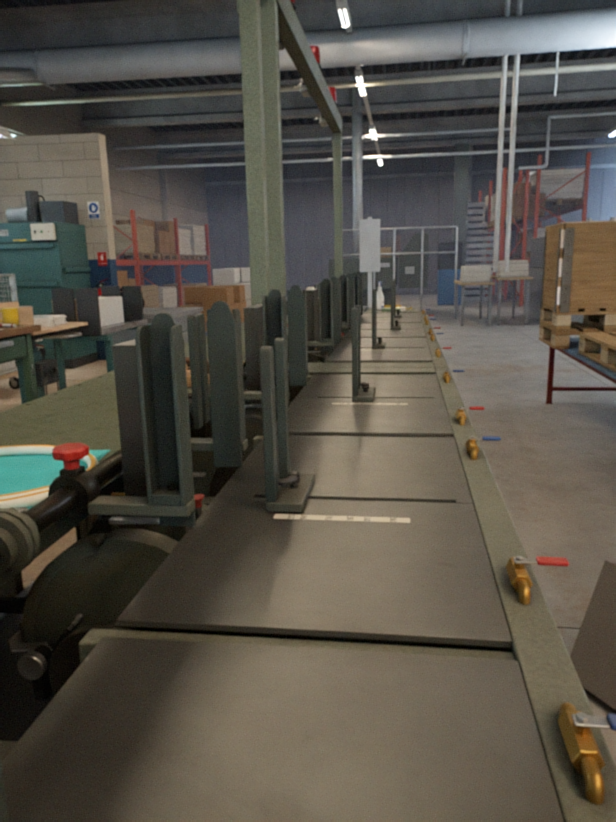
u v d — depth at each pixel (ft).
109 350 15.552
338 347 7.861
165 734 1.427
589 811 1.212
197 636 1.845
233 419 3.199
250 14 5.377
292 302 5.254
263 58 6.199
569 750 1.308
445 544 2.338
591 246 15.434
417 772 1.306
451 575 2.108
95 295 15.069
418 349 7.513
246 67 5.466
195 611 1.925
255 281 5.834
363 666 1.646
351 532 2.460
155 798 1.260
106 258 28.360
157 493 2.423
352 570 2.157
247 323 4.682
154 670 1.651
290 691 1.557
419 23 31.564
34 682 2.678
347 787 1.273
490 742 1.383
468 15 31.386
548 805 1.225
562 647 1.711
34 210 26.647
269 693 1.552
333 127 11.851
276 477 2.690
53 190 28.053
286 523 2.559
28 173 28.043
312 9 32.234
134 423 2.629
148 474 2.396
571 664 1.641
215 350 3.136
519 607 1.909
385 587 2.040
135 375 2.585
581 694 1.528
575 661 6.307
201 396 3.691
